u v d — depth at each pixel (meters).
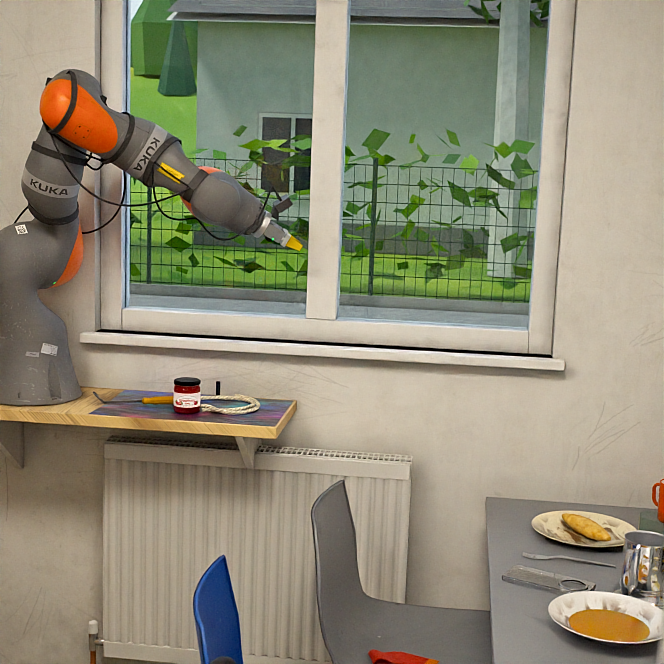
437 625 2.588
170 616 2.812
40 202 2.518
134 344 2.774
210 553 2.770
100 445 2.868
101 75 2.748
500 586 2.125
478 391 2.716
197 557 2.776
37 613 2.971
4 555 2.956
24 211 2.732
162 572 2.795
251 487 2.727
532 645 1.867
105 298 2.842
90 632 2.878
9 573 2.963
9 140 2.765
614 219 2.606
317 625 2.770
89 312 2.812
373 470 2.678
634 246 2.610
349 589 2.597
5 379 2.612
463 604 2.811
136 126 2.454
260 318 2.798
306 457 2.696
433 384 2.727
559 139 2.630
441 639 2.529
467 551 2.787
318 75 2.681
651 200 2.588
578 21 2.543
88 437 2.869
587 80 2.562
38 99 2.738
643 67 2.541
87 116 2.375
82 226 2.777
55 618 2.967
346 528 2.606
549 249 2.676
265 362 2.774
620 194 2.594
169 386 2.817
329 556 2.485
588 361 2.668
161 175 2.488
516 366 2.658
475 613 2.628
